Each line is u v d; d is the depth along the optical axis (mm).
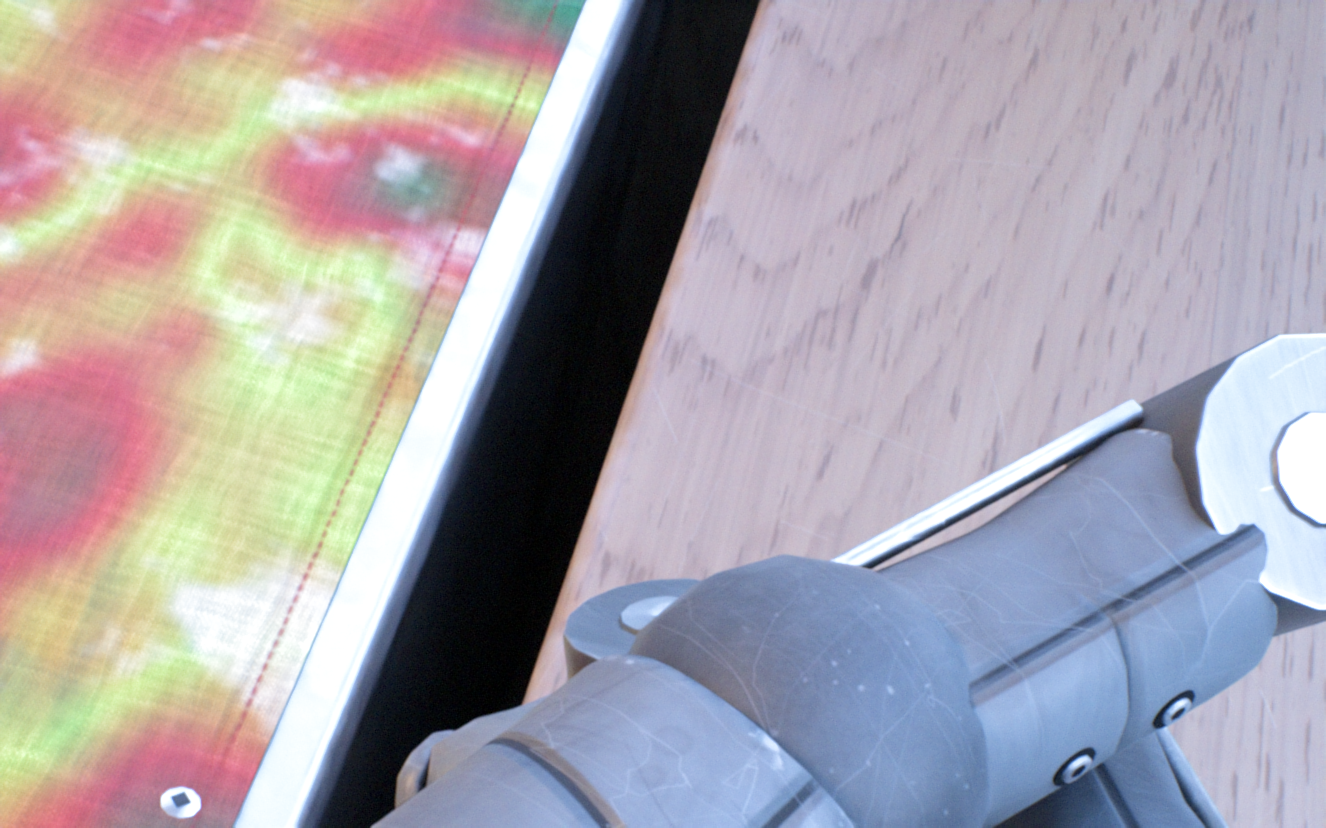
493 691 966
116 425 455
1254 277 516
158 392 463
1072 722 171
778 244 495
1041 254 509
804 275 490
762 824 155
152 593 430
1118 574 174
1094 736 173
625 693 162
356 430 466
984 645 169
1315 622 183
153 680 418
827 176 513
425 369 481
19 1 532
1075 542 175
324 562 442
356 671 429
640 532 435
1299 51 575
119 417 457
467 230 511
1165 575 174
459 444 476
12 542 432
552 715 163
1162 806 186
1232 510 176
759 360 471
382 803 645
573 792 155
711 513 441
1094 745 174
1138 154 538
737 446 454
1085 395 482
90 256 484
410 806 160
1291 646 445
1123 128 543
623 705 161
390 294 493
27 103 511
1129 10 574
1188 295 508
